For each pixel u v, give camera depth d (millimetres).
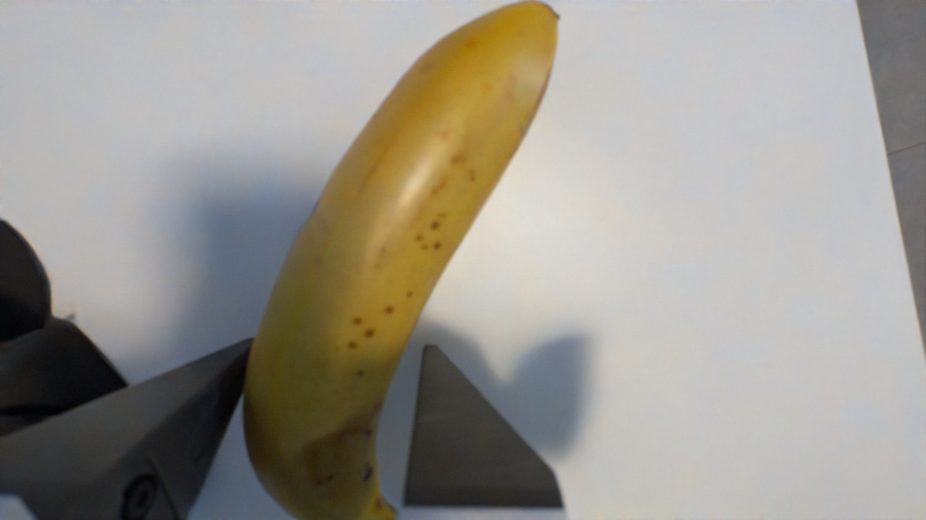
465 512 51
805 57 111
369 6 111
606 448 126
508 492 63
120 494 63
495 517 51
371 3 111
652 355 122
